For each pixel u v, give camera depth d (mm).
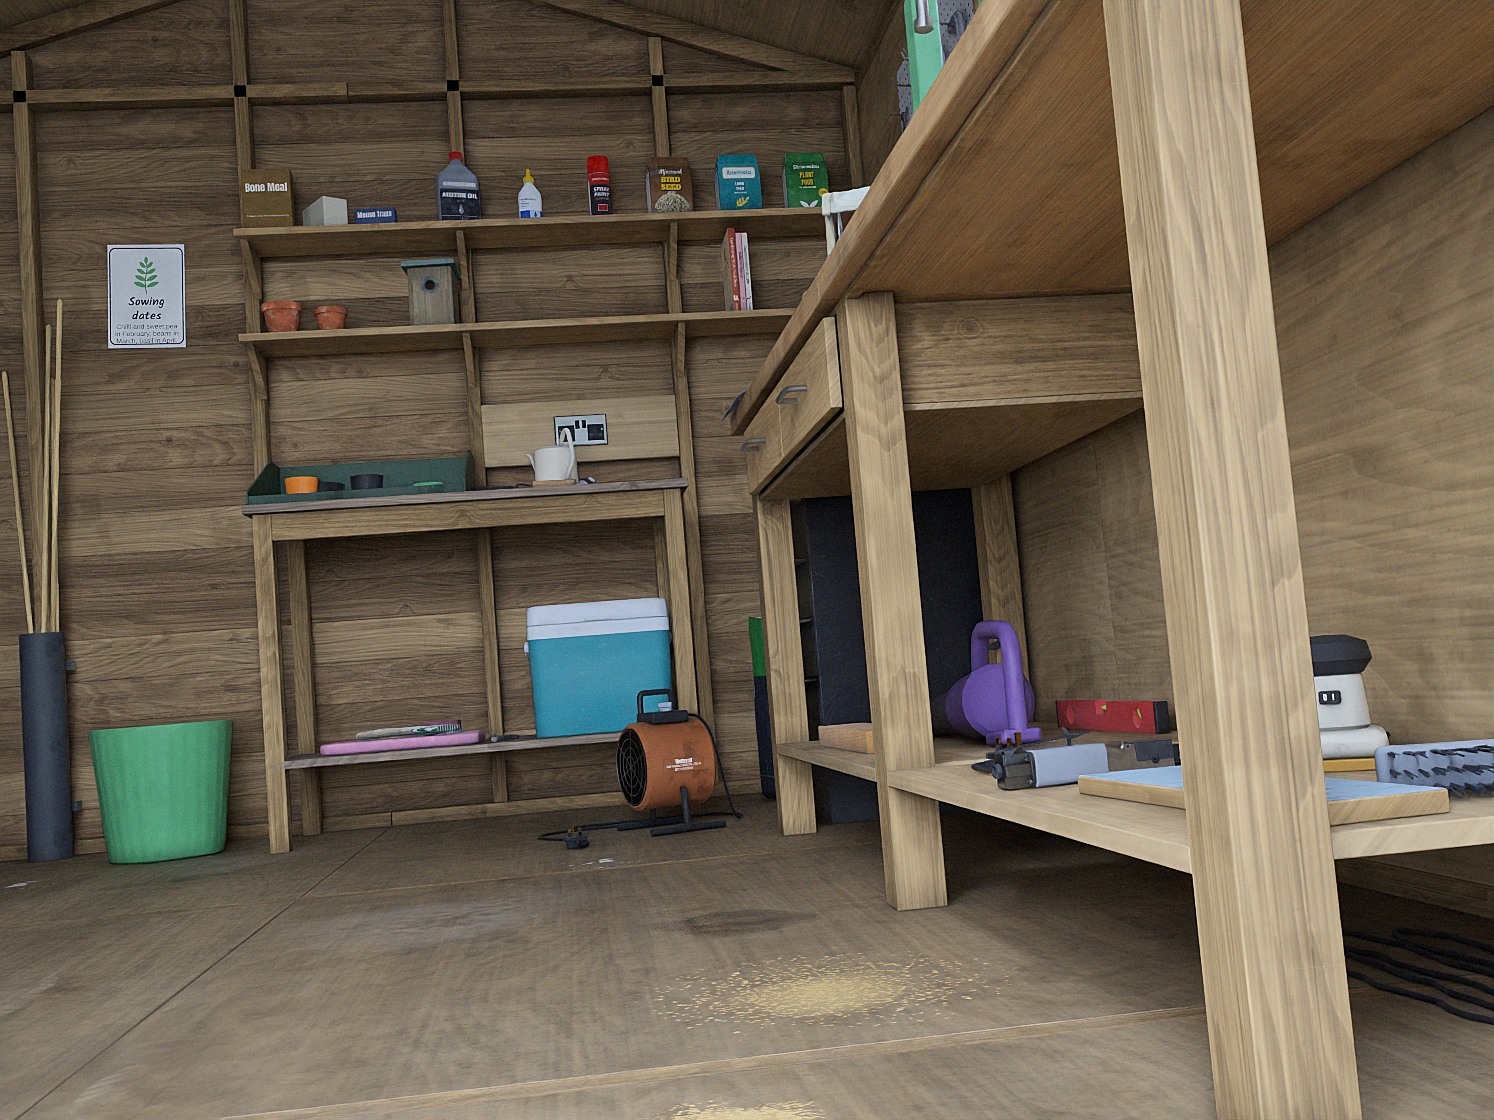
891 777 1937
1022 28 1213
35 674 3797
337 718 4059
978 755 2135
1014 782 1539
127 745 3486
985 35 1237
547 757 4122
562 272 4248
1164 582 1022
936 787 1702
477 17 4279
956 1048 1240
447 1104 1196
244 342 3876
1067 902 1917
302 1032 1506
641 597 4195
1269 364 977
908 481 2006
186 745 3527
